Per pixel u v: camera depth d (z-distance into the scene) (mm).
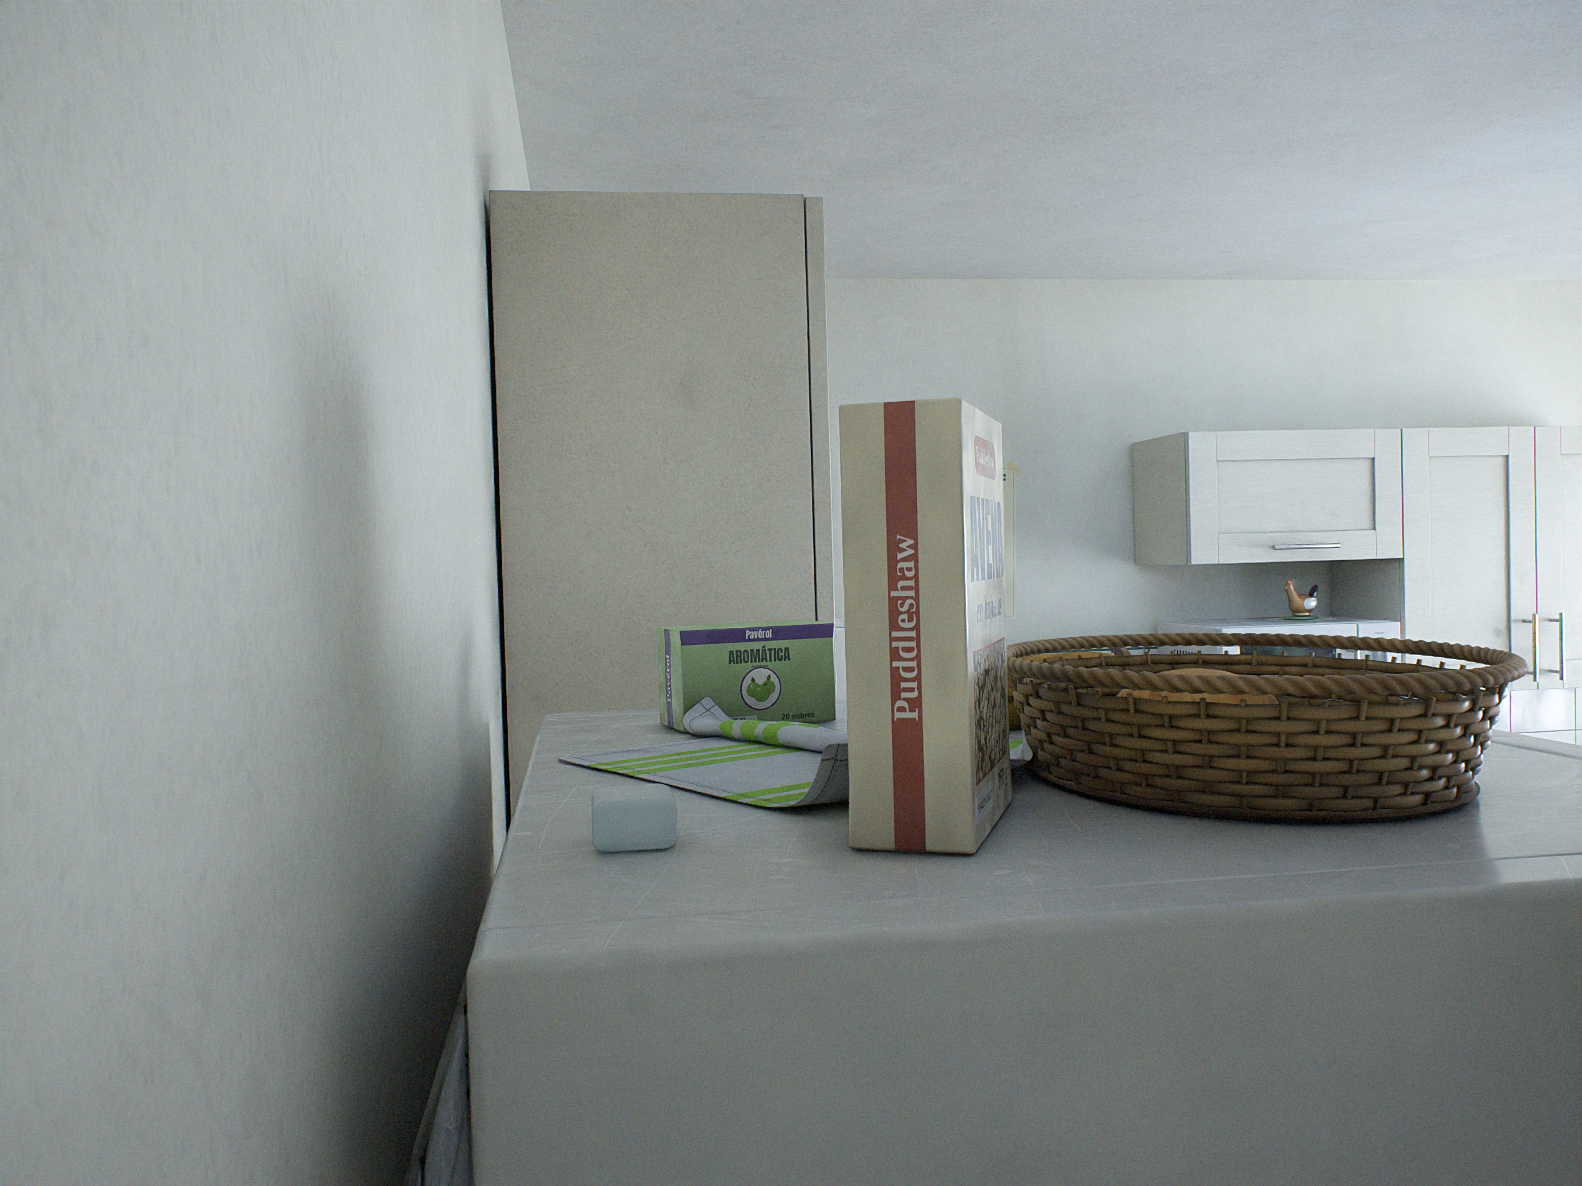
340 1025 432
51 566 212
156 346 268
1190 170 2435
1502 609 3234
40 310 211
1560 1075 475
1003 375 3365
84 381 229
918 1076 439
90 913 224
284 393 382
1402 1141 466
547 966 421
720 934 439
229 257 326
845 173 2391
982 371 3357
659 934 441
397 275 626
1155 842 556
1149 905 459
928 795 544
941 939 440
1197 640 850
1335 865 508
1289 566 3495
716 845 575
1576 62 1935
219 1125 294
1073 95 2014
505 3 1625
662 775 754
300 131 416
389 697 559
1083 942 447
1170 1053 452
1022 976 444
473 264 1076
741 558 1263
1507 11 1739
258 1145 326
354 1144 449
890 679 546
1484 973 469
